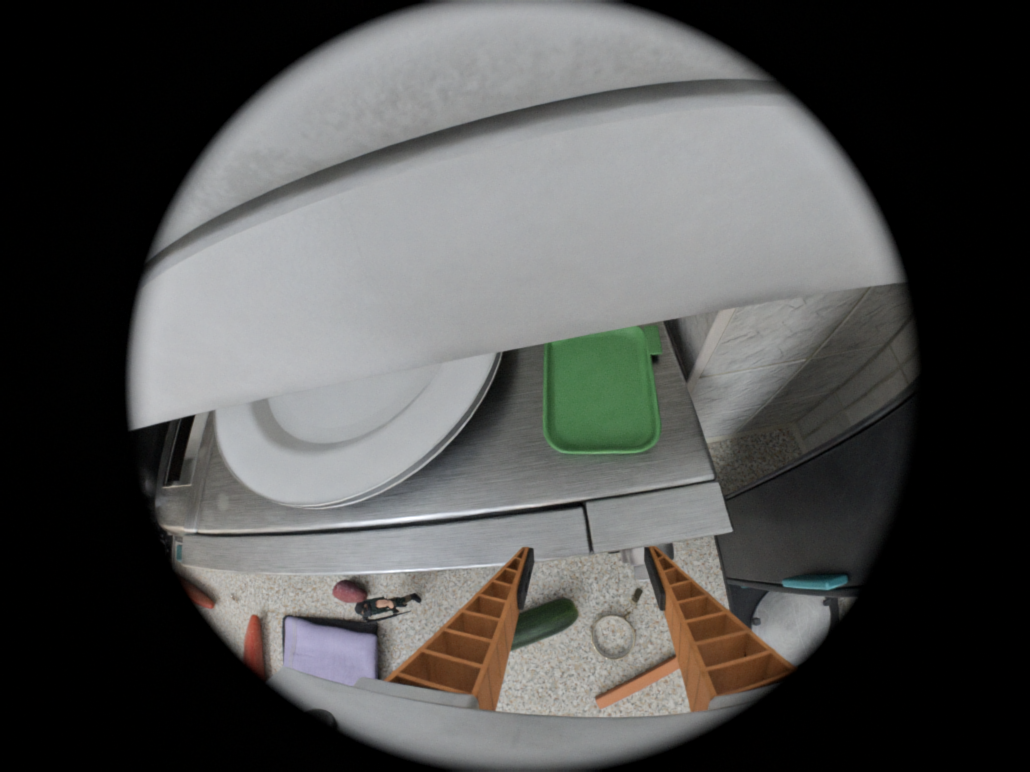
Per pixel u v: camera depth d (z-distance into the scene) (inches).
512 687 14.13
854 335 9.48
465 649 3.53
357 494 7.97
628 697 13.12
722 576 14.65
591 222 2.44
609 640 14.38
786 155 2.06
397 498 9.10
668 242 2.66
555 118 2.07
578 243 2.60
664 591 4.26
